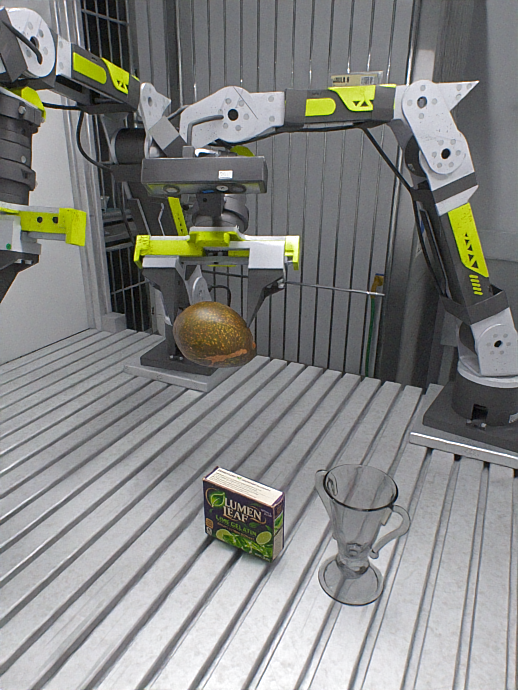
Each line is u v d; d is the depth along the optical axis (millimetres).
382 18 2103
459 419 725
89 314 1141
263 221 2645
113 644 429
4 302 948
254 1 2304
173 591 481
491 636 440
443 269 678
